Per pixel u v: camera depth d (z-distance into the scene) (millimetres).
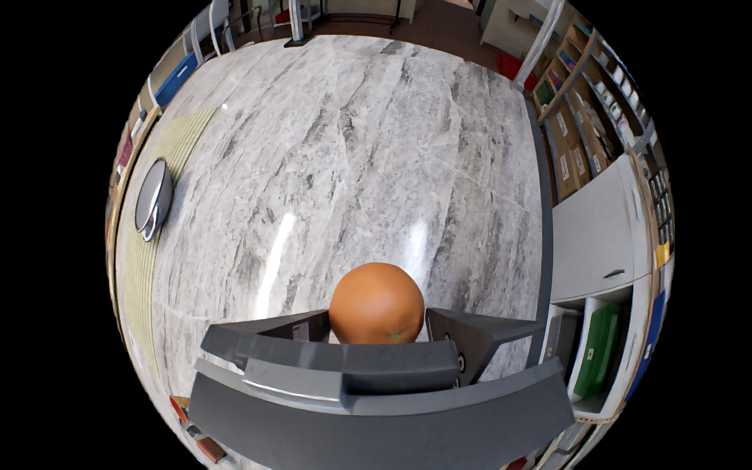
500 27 1512
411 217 268
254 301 223
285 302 228
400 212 269
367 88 327
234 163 269
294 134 289
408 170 286
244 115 297
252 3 1644
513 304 250
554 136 1345
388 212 267
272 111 301
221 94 315
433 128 311
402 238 260
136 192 229
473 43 1892
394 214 267
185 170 259
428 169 289
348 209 264
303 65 342
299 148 283
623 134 490
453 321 85
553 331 911
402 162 289
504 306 248
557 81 1171
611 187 601
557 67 1156
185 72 435
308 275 239
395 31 1776
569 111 1091
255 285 229
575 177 1045
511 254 268
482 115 335
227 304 217
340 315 120
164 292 199
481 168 300
